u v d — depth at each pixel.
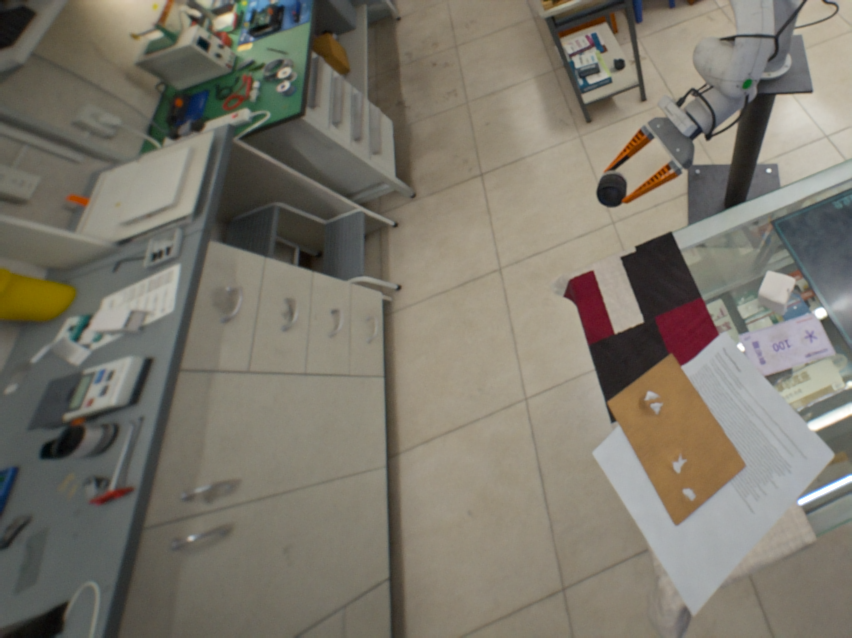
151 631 0.749
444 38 2.771
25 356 0.981
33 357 0.976
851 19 2.321
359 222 1.797
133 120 1.473
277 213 1.605
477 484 1.429
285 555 1.009
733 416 0.654
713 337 0.719
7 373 0.964
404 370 1.668
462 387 1.602
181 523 0.846
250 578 0.922
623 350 0.729
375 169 1.840
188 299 1.005
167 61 1.495
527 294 1.759
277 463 1.075
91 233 1.137
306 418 1.202
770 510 0.589
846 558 1.204
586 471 1.404
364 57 2.498
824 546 1.223
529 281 1.788
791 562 1.216
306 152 1.672
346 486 1.241
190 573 0.830
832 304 0.717
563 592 1.253
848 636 1.124
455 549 1.345
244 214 1.608
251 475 1.005
